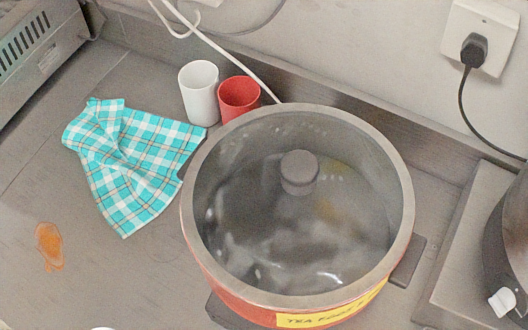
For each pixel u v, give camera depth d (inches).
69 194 30.39
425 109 27.67
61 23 34.71
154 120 33.21
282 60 30.48
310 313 19.08
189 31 30.07
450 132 26.73
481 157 26.30
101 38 39.01
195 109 31.50
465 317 20.93
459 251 22.93
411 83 26.73
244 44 32.00
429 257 26.85
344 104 29.52
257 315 20.57
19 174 31.46
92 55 38.03
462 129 27.15
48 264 27.48
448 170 28.84
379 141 22.75
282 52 30.65
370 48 26.40
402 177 21.56
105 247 28.13
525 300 17.91
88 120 33.65
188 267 27.29
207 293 26.35
